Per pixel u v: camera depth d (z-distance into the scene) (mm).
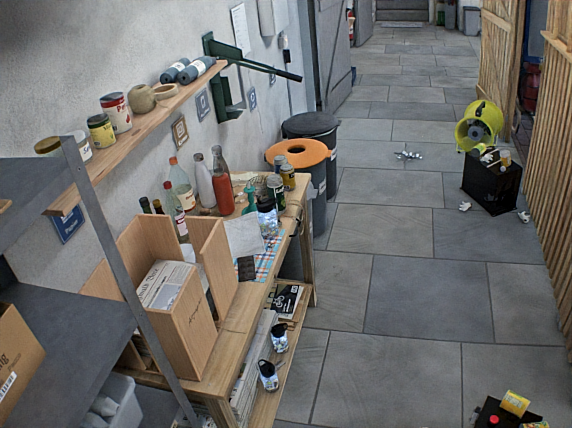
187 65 1690
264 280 1548
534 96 3846
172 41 1753
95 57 1292
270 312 2132
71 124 1233
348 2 5113
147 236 1469
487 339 2250
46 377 768
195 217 1376
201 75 1664
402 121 4537
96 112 1332
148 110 1390
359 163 3903
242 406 1619
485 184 3090
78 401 722
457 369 2127
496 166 3019
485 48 4159
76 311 913
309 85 4407
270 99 3073
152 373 1258
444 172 3656
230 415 1320
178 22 1776
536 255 2722
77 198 1007
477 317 2384
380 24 8356
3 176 688
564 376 1972
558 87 2437
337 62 4696
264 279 1552
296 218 1958
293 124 3193
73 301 939
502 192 3032
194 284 1179
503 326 2303
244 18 2477
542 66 2716
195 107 2001
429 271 2731
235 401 1567
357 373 2190
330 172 3336
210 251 1281
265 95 2980
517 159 3726
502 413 1552
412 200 3370
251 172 2166
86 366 788
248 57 2610
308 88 4429
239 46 2442
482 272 2665
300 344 2381
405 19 8495
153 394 1133
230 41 2323
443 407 1964
